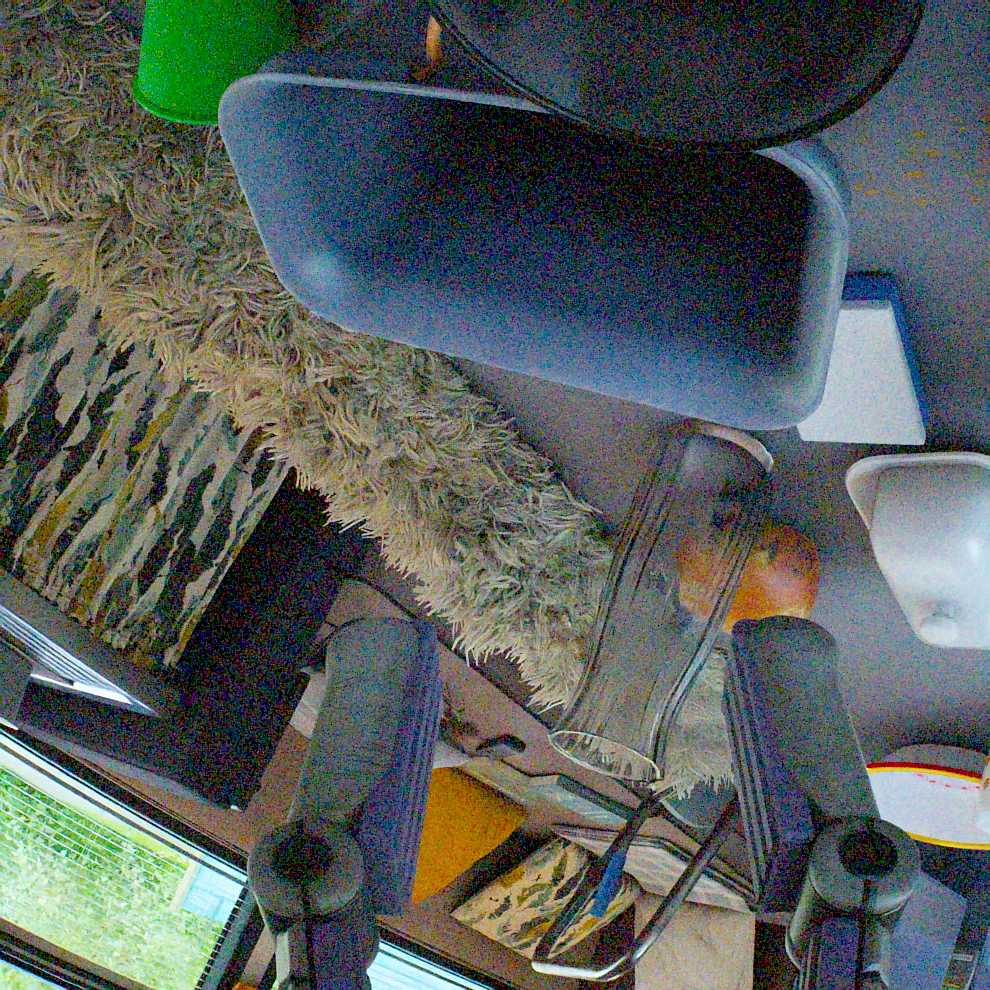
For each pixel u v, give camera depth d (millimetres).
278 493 1763
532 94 207
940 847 3247
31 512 1326
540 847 2855
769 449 619
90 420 1397
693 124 206
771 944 2707
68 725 1691
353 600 1691
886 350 470
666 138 205
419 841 118
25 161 527
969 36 339
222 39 412
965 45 344
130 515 1439
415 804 116
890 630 740
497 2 209
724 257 392
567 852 2561
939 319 472
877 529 559
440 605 841
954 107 370
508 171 430
